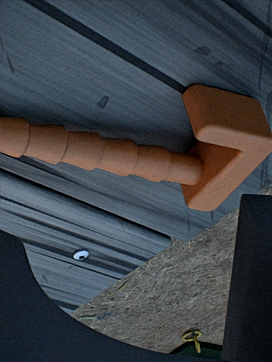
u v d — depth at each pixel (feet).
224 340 0.733
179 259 7.290
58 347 0.431
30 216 1.103
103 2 0.833
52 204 1.094
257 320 0.608
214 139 0.947
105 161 0.968
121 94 0.953
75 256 1.203
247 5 0.889
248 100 0.998
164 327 8.326
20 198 1.065
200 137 0.940
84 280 1.277
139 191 1.120
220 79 0.977
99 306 7.603
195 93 0.957
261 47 0.950
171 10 0.867
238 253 0.674
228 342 0.706
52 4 0.817
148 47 0.903
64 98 0.934
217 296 8.067
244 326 0.629
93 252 1.217
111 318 7.860
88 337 0.440
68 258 1.213
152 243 1.241
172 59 0.928
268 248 0.579
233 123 0.952
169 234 1.231
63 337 0.439
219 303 8.204
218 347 9.093
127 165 0.978
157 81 0.952
